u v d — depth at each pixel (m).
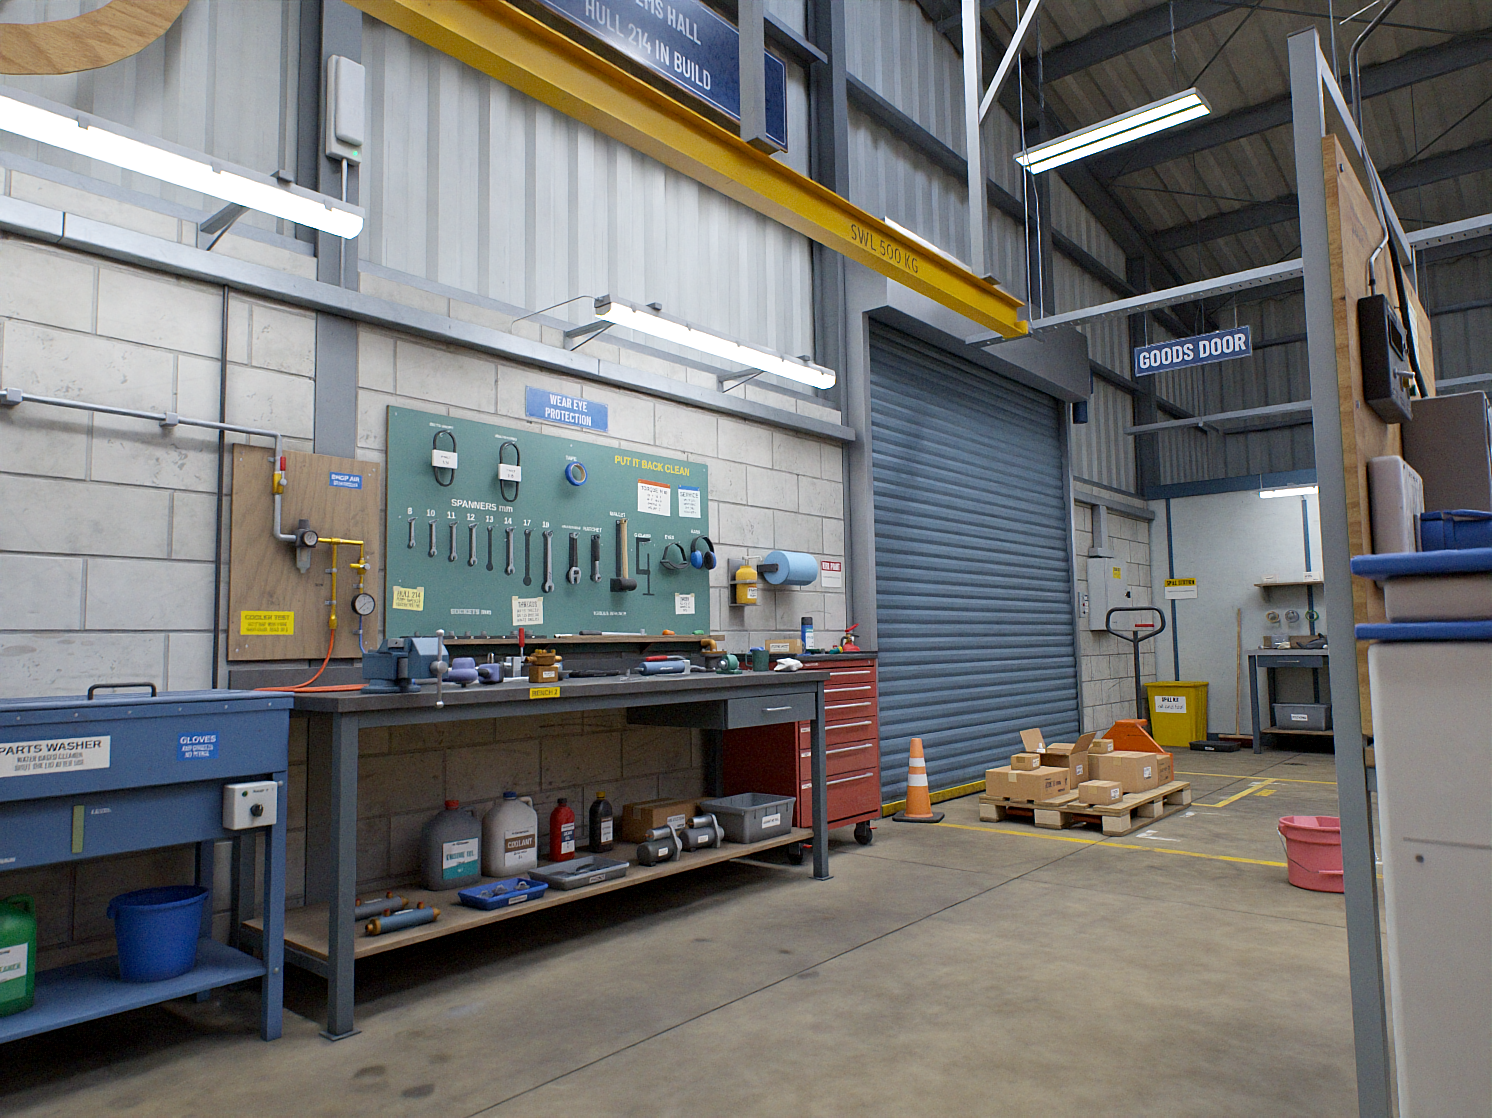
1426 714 1.186
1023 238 8.583
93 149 2.486
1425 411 1.992
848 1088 2.286
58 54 2.903
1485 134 9.051
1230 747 8.727
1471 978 1.144
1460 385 7.734
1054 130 9.041
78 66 2.941
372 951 2.760
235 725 2.598
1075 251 9.294
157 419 2.993
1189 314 11.789
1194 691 9.201
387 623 3.557
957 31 7.623
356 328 3.566
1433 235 4.826
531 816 3.686
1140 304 5.732
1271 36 8.067
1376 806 5.899
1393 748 1.205
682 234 5.233
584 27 4.543
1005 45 8.449
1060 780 5.589
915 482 6.423
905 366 6.473
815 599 5.588
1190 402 12.122
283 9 3.635
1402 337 1.815
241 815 2.561
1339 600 1.596
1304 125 1.666
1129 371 10.455
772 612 5.284
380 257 3.864
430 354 3.791
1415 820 1.187
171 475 3.061
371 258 3.856
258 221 3.505
